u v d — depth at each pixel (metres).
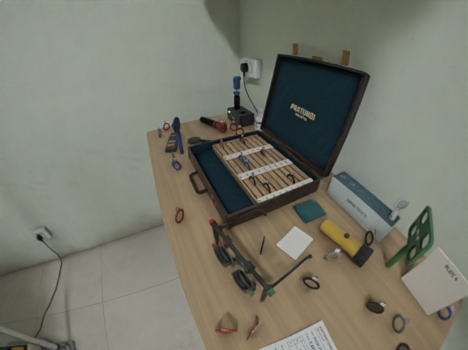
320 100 0.487
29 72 0.470
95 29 0.528
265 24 0.626
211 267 0.372
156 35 0.666
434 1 0.150
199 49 0.790
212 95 0.972
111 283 1.005
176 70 0.809
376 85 0.363
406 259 0.260
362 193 0.444
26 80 0.479
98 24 0.521
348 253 0.365
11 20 0.298
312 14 0.428
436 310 0.212
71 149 0.771
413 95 0.287
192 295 0.326
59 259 1.081
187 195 0.535
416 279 0.268
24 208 0.761
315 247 0.398
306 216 0.457
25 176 0.688
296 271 0.358
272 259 0.383
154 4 0.573
